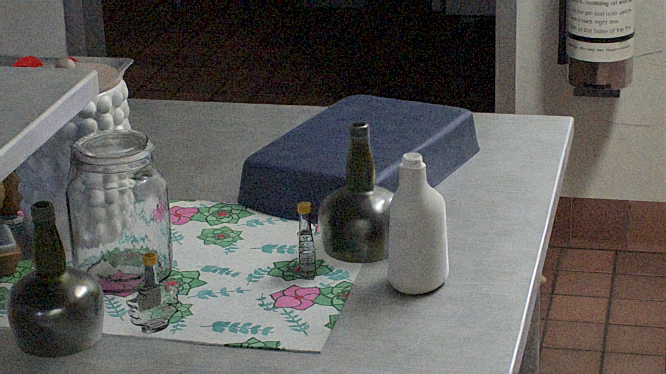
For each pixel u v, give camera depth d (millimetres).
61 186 2302
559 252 4485
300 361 2006
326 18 6850
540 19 4297
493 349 2020
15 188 2466
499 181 2561
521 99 4392
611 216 4457
